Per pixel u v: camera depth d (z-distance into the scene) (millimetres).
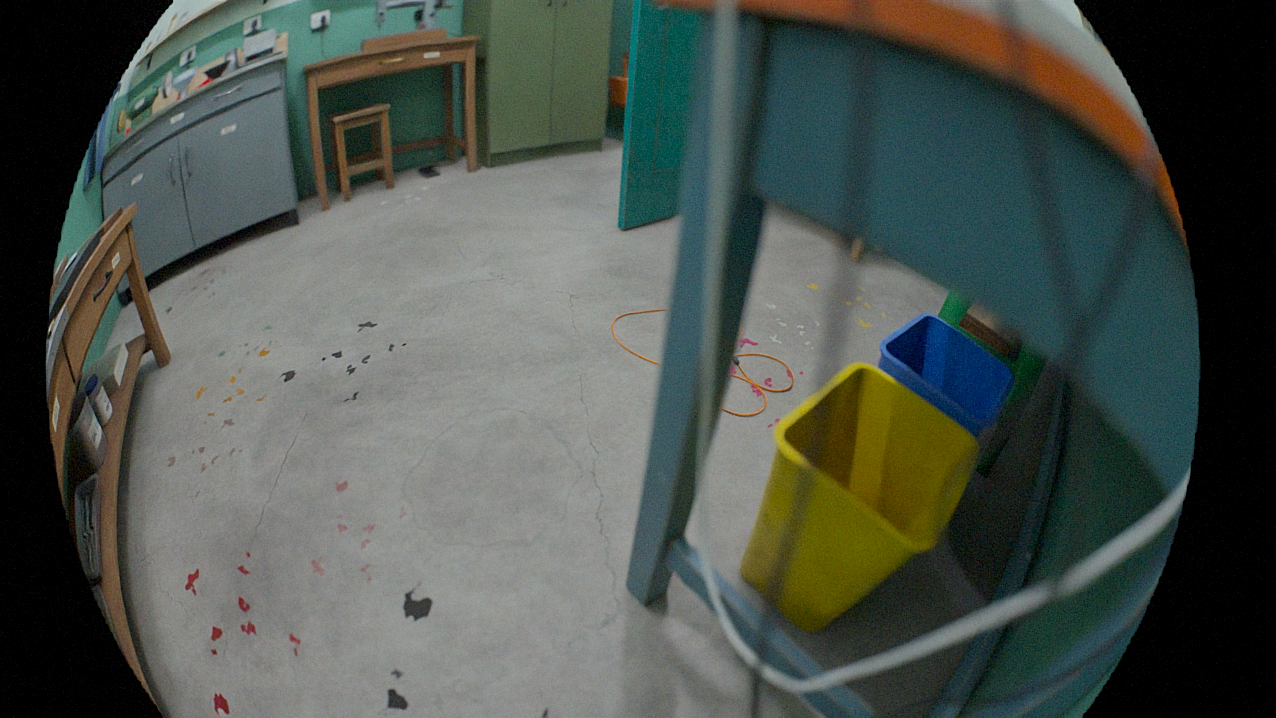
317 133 1698
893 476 659
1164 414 96
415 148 2390
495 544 739
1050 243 109
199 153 1238
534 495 826
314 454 834
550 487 844
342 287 1357
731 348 401
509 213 1872
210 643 448
